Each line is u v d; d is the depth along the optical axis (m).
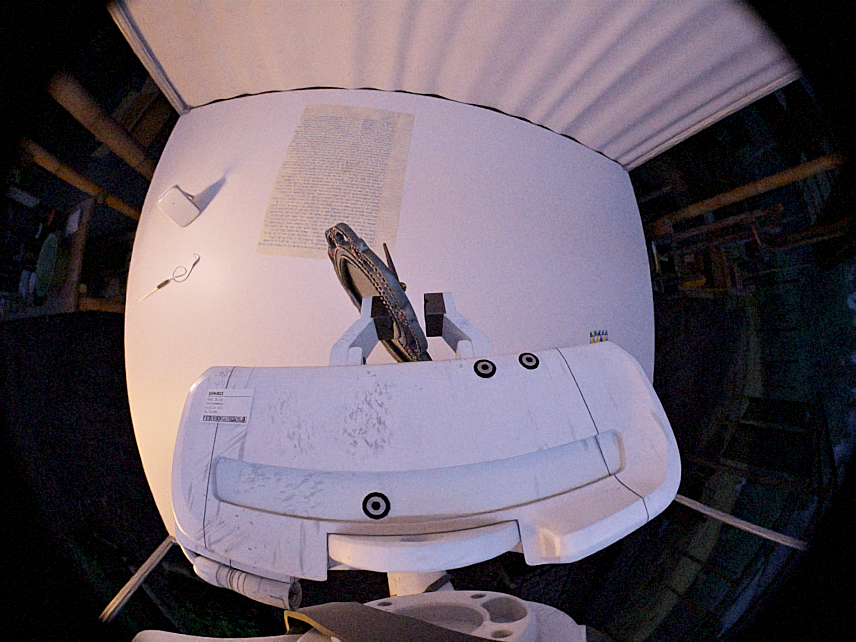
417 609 0.050
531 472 0.063
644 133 0.526
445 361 0.089
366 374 0.084
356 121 0.494
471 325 0.110
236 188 0.422
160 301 0.366
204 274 0.400
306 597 0.957
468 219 0.541
